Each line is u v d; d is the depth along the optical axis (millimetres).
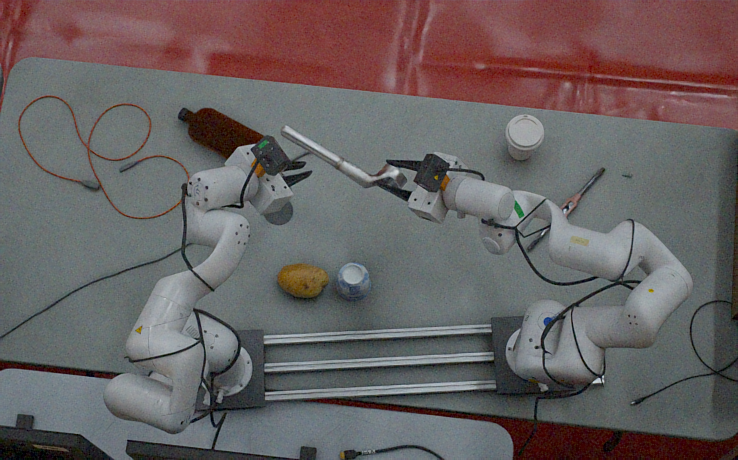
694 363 3234
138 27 4303
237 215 2685
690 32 4282
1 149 3404
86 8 4324
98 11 4320
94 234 3338
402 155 3390
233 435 3194
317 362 3221
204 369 2838
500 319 3241
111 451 3186
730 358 3236
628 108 4211
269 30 4297
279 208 2834
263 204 2790
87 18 4314
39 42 4291
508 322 3239
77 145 3405
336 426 3198
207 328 2922
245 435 3194
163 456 2526
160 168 3386
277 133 3410
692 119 4198
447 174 2909
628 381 3223
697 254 3311
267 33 4294
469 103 3429
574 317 2854
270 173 2739
